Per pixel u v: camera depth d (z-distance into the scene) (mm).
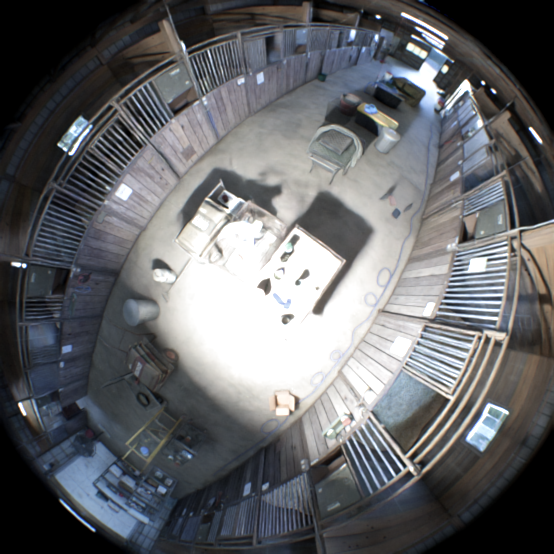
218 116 2447
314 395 2693
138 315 2192
